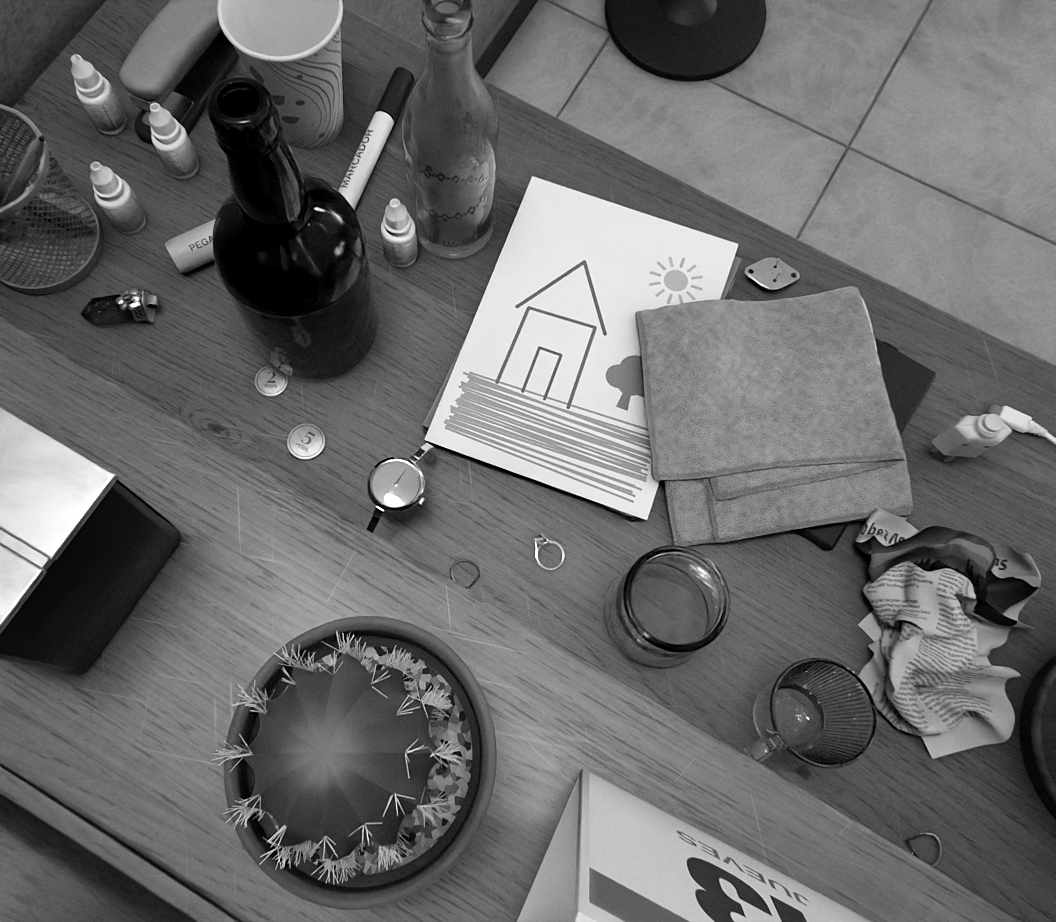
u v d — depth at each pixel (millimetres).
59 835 406
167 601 401
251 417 653
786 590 627
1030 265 1562
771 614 622
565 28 1680
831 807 385
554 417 645
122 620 394
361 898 300
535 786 383
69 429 423
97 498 322
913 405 658
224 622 399
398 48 748
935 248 1567
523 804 381
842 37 1689
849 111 1643
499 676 395
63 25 757
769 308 670
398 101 718
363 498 638
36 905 325
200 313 675
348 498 637
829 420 635
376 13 1199
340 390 661
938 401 671
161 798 378
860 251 1562
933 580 581
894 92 1657
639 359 660
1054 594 632
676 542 630
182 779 380
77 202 648
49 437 328
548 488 644
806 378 644
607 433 643
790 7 1705
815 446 629
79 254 663
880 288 697
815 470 627
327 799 230
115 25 746
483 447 637
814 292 694
